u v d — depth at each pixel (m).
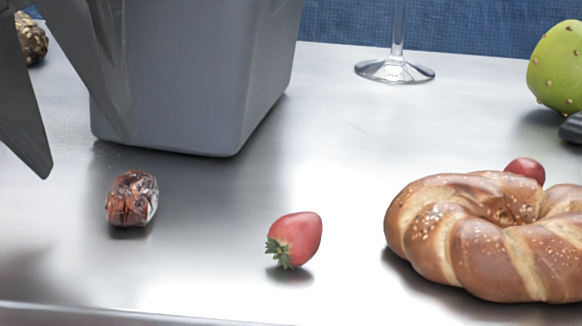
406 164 0.769
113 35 0.626
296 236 0.604
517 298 0.588
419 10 1.135
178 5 0.716
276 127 0.817
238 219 0.668
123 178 0.652
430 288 0.605
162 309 0.564
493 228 0.597
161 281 0.591
